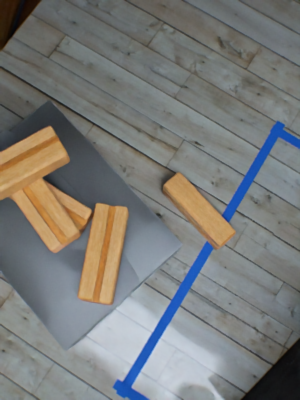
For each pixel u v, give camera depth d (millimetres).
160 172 861
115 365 783
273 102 896
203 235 821
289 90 902
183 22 932
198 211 794
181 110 889
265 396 692
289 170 865
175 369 783
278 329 801
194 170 862
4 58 908
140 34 924
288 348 794
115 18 931
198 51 918
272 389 693
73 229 649
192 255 827
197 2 943
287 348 794
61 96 892
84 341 791
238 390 777
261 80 906
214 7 941
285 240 836
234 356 790
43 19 929
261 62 915
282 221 843
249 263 826
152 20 932
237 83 903
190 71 908
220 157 869
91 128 878
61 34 922
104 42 919
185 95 896
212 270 822
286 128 884
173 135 877
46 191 659
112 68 906
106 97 892
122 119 883
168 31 927
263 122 886
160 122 883
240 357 789
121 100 892
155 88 898
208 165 865
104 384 776
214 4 942
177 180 806
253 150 873
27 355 785
